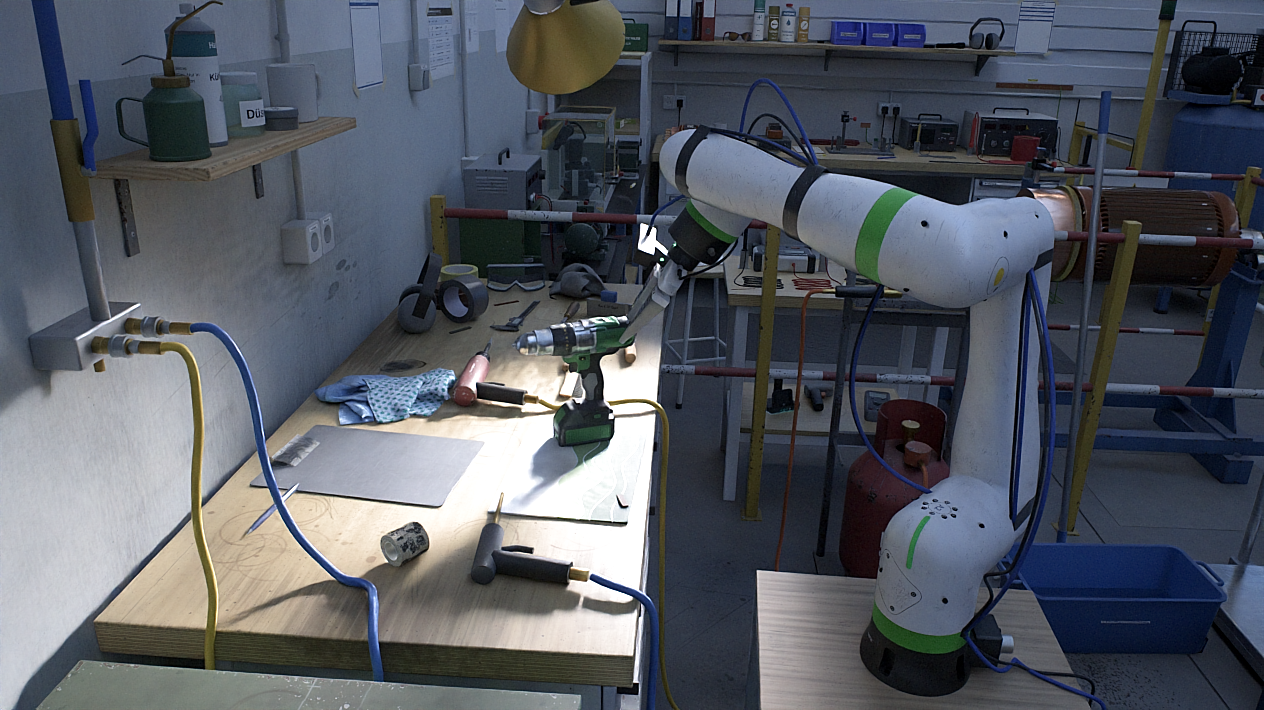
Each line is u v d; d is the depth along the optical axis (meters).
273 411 1.726
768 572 1.483
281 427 1.662
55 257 1.096
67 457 1.133
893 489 2.356
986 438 1.268
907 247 1.082
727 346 3.279
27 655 1.070
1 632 1.025
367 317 2.233
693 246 1.470
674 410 3.768
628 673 1.110
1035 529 1.051
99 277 1.092
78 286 1.142
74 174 1.038
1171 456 3.472
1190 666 2.337
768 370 2.797
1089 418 2.794
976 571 1.178
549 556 1.297
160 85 1.145
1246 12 5.111
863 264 1.139
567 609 1.185
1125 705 2.200
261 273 1.652
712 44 5.015
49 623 1.108
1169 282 3.177
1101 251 3.109
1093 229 2.578
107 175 1.142
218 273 1.496
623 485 1.487
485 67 3.413
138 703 0.920
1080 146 5.392
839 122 5.444
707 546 2.826
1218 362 3.341
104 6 1.165
